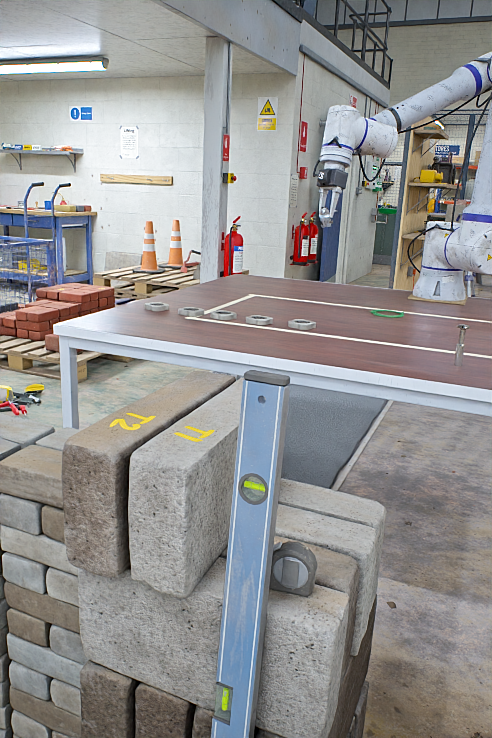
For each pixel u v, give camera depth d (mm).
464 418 3565
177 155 6220
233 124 5910
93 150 6593
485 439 3270
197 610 941
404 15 11850
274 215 5969
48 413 3363
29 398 3492
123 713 1047
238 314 1966
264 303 2171
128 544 955
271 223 6001
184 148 6171
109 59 5335
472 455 3061
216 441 939
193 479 867
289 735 931
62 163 6789
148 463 866
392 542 2268
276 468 827
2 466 1159
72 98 6539
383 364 1468
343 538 1089
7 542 1204
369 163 8545
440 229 2305
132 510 898
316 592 940
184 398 1120
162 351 1616
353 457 2965
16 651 1274
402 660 1697
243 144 5919
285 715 923
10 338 4312
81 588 1029
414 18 11794
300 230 5995
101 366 4252
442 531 2357
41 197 7013
